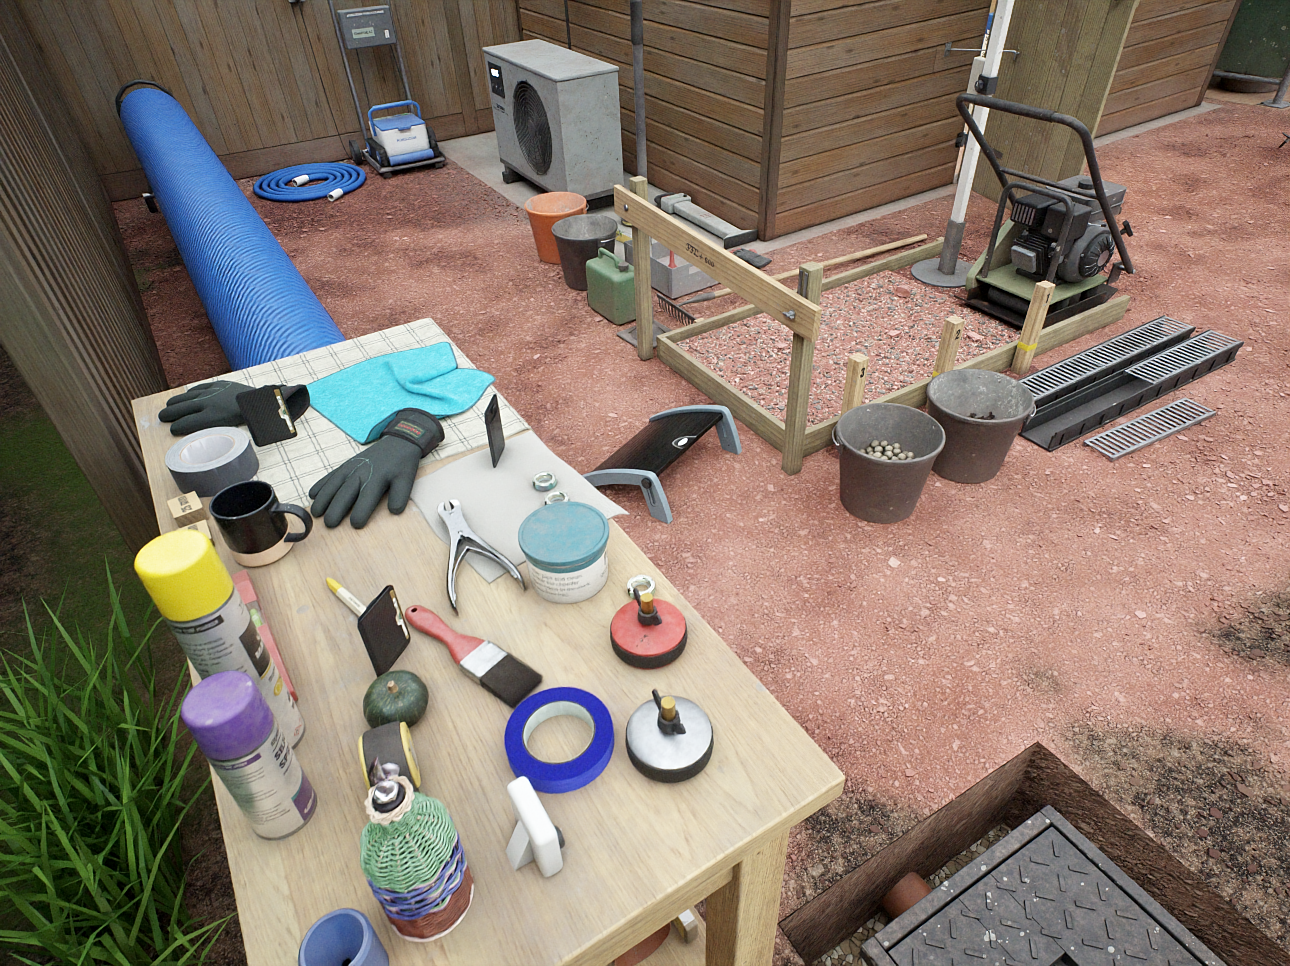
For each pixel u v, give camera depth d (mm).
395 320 3642
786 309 2291
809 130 3922
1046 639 2076
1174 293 3490
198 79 4886
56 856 1752
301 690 979
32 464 2875
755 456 2732
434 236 4400
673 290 3647
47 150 2615
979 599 2190
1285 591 2173
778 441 2727
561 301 3724
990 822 2002
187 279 4070
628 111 4817
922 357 3071
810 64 3725
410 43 5359
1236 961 1608
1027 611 2151
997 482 2568
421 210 4724
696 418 2696
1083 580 2230
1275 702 1912
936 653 2054
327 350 1637
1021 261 3193
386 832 678
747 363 3095
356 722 939
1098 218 3122
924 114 4253
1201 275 3606
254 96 5071
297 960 745
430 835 692
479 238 4351
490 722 930
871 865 1684
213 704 729
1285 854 1647
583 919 759
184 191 3099
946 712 1920
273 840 834
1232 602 2150
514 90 4463
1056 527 2397
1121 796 1747
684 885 784
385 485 1244
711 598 2233
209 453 1341
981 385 2613
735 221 4285
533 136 4458
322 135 5369
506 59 4413
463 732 922
